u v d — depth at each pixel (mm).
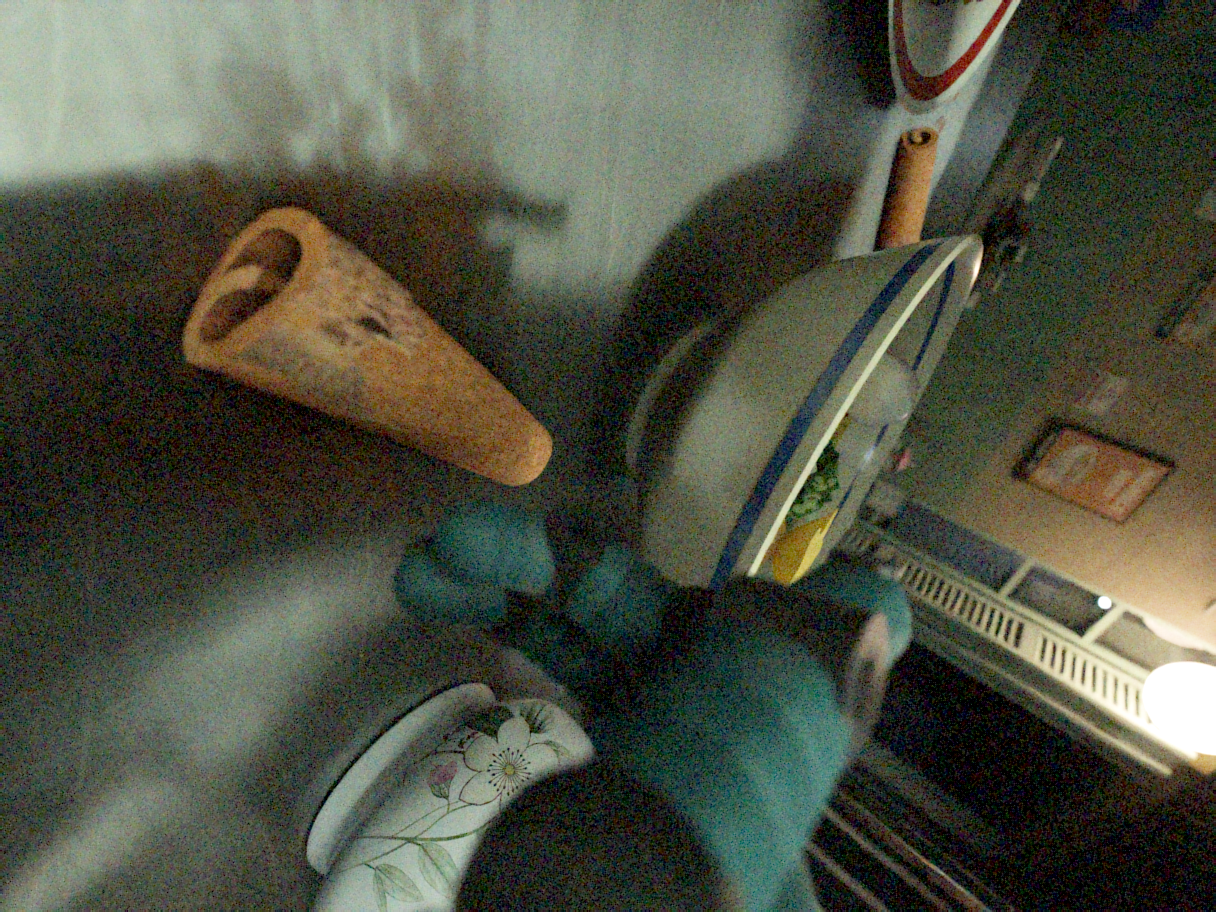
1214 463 2406
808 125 199
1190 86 2073
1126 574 2762
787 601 52
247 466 96
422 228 101
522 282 127
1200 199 2158
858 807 824
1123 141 2235
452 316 116
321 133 82
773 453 125
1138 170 2237
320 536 117
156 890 128
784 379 132
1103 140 2271
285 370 73
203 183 73
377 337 81
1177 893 3211
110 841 112
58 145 62
